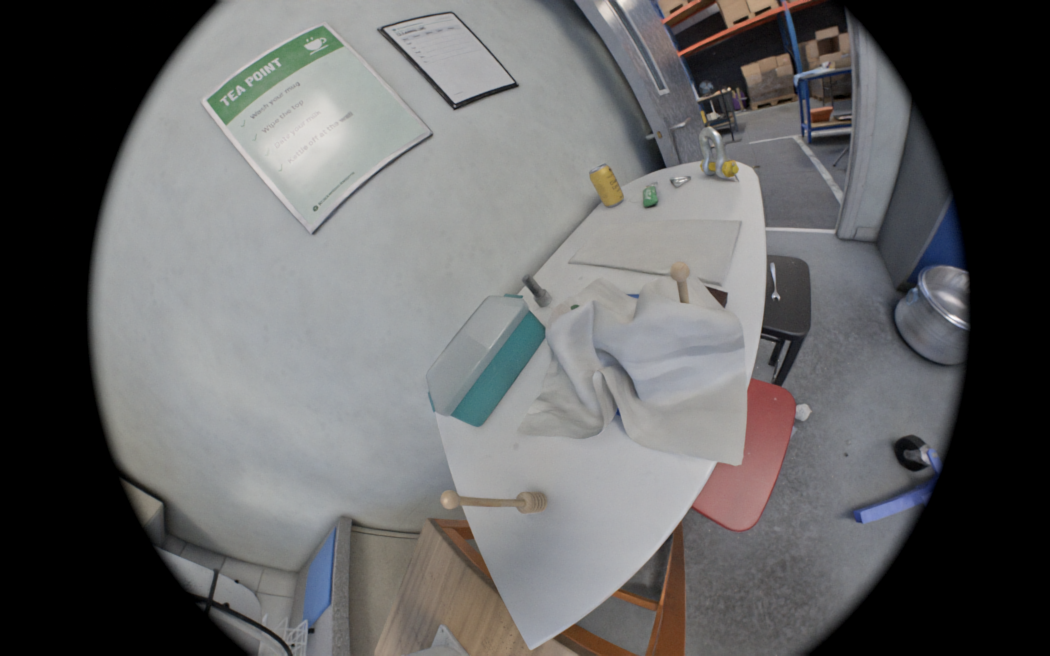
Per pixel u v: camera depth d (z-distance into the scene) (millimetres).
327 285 265
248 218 147
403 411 385
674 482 96
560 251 486
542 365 268
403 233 327
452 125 313
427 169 317
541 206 476
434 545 174
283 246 201
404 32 167
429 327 392
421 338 386
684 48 2166
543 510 132
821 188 550
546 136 434
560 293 359
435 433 438
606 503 113
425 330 388
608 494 118
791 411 159
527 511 121
